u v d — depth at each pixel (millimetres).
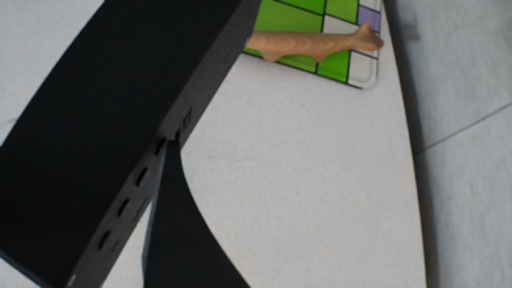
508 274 366
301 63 489
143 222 411
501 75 382
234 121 458
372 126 492
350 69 502
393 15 571
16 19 435
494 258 387
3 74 416
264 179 448
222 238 424
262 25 492
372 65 510
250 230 431
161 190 108
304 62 490
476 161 422
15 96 414
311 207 451
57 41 439
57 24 444
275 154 458
